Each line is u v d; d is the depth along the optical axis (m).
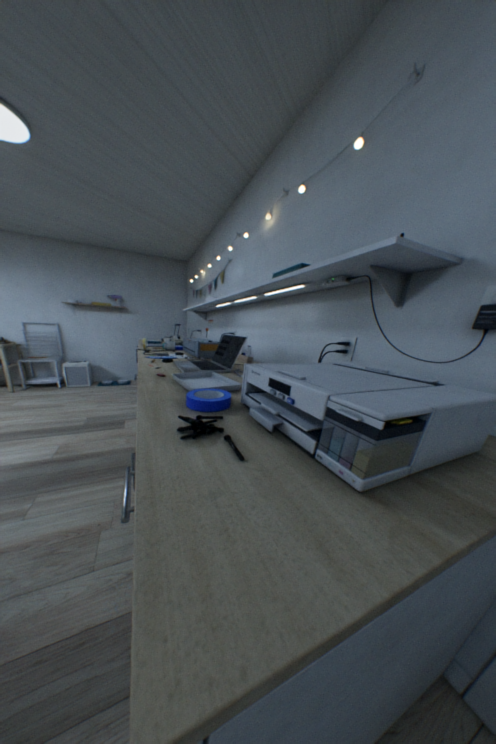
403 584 0.185
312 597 0.173
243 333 1.684
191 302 3.263
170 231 2.341
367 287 0.762
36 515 1.032
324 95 0.891
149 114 1.055
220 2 0.681
